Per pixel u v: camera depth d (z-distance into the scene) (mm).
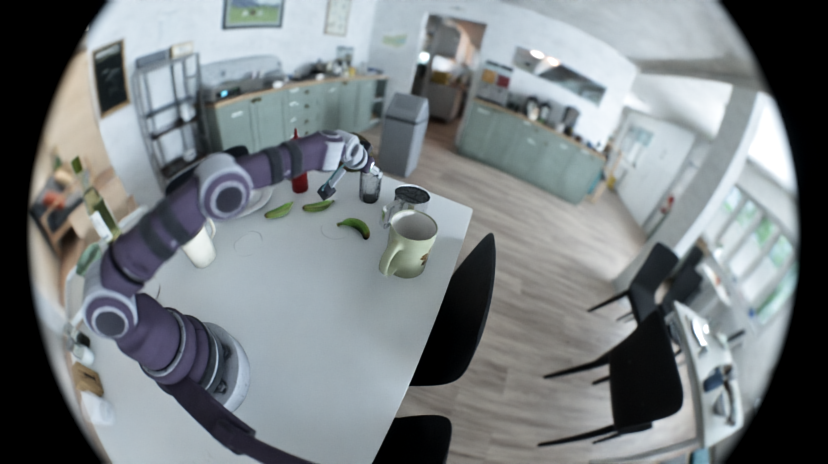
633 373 470
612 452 587
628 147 4471
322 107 2134
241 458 163
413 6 2258
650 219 3139
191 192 137
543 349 1176
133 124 635
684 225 950
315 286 441
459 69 5847
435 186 2351
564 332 1285
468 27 3708
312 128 2160
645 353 453
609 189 4555
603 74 1895
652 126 3206
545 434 765
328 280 459
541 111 2542
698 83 621
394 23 2519
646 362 429
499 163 2982
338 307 419
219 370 207
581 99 2284
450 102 4189
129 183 771
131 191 809
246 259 442
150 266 114
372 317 420
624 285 1569
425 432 288
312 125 2136
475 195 2386
